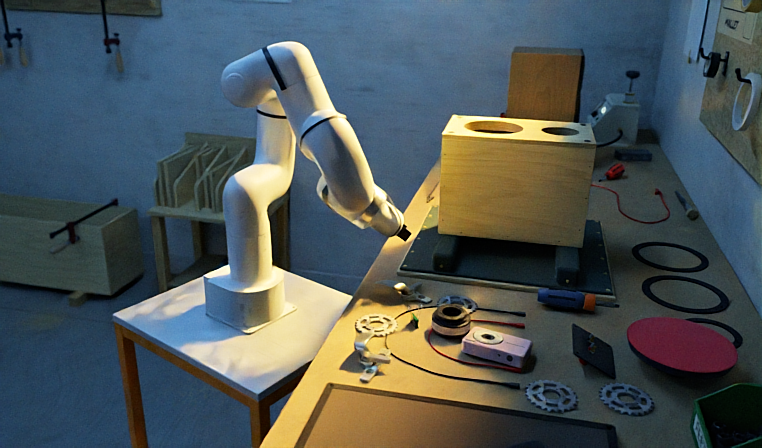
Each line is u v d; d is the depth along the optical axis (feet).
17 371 7.994
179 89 9.447
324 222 9.664
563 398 2.956
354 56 8.711
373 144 9.074
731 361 3.031
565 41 8.065
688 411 2.917
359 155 3.513
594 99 8.221
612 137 7.280
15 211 10.374
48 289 9.963
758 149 3.880
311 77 3.546
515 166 4.041
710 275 4.218
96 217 10.068
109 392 7.644
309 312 4.285
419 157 8.989
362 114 8.960
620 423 2.828
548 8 7.980
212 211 8.874
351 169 3.489
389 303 3.766
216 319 4.168
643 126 8.204
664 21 7.749
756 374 3.197
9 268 9.758
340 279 9.893
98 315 9.272
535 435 2.680
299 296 4.488
